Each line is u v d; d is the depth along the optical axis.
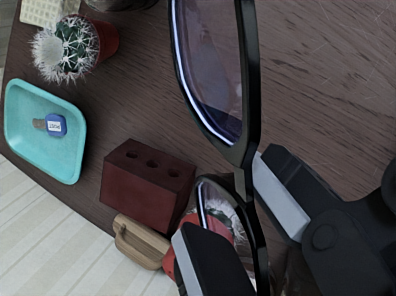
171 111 0.308
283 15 0.244
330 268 0.053
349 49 0.235
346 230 0.054
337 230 0.056
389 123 0.244
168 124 0.313
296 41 0.248
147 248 0.350
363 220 0.057
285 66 0.259
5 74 0.365
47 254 0.337
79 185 0.384
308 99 0.262
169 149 0.323
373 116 0.247
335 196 0.070
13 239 0.329
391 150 0.251
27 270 0.307
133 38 0.293
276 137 0.283
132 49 0.297
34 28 0.326
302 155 0.281
